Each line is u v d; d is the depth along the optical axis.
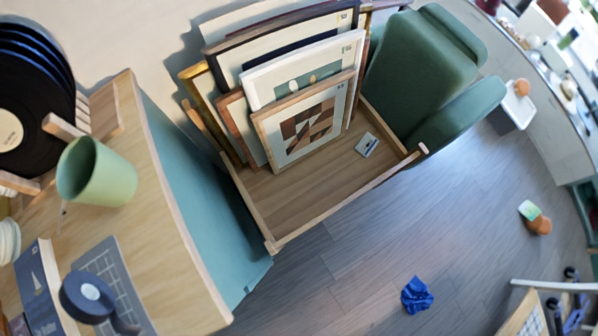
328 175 0.788
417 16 0.583
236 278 0.405
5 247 0.201
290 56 0.428
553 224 1.120
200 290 0.257
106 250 0.263
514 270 1.034
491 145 1.299
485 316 0.956
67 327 0.202
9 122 0.160
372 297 1.017
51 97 0.199
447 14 0.539
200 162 0.679
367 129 0.848
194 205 0.418
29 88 0.161
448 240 1.104
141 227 0.278
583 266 0.986
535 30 1.008
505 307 0.962
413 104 0.734
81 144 0.229
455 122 0.646
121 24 0.291
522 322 0.750
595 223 1.009
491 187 1.204
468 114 0.657
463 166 1.242
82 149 0.236
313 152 0.795
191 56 0.461
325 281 1.042
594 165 0.805
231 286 0.357
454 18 0.533
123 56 0.350
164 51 0.405
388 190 1.187
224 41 0.366
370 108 0.820
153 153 0.321
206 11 0.380
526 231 1.111
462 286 1.022
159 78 0.458
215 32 0.389
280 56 0.431
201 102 0.467
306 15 0.400
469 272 1.045
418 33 0.559
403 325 0.968
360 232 1.117
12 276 0.223
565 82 0.906
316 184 0.778
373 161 0.808
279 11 0.421
